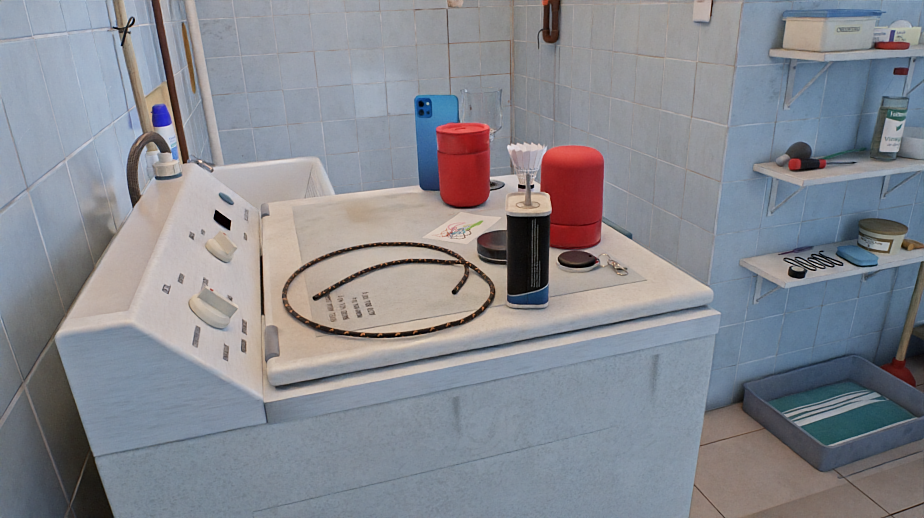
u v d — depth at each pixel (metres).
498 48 2.915
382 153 2.931
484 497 0.680
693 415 0.735
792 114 1.665
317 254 0.831
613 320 0.667
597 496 0.733
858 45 1.470
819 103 1.679
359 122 2.847
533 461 0.682
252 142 2.739
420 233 0.894
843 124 1.730
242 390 0.550
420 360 0.619
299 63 2.679
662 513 0.784
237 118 2.684
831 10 1.553
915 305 1.937
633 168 2.089
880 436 1.724
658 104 1.900
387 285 0.732
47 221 0.702
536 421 0.665
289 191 1.530
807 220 1.820
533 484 0.695
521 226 0.630
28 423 0.579
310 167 1.514
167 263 0.637
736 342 1.911
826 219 1.840
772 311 1.911
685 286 0.705
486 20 2.851
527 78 2.825
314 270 0.781
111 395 0.515
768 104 1.628
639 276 0.732
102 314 0.511
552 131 2.655
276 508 0.603
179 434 0.547
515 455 0.671
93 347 0.497
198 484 0.570
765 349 1.963
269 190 1.518
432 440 0.632
